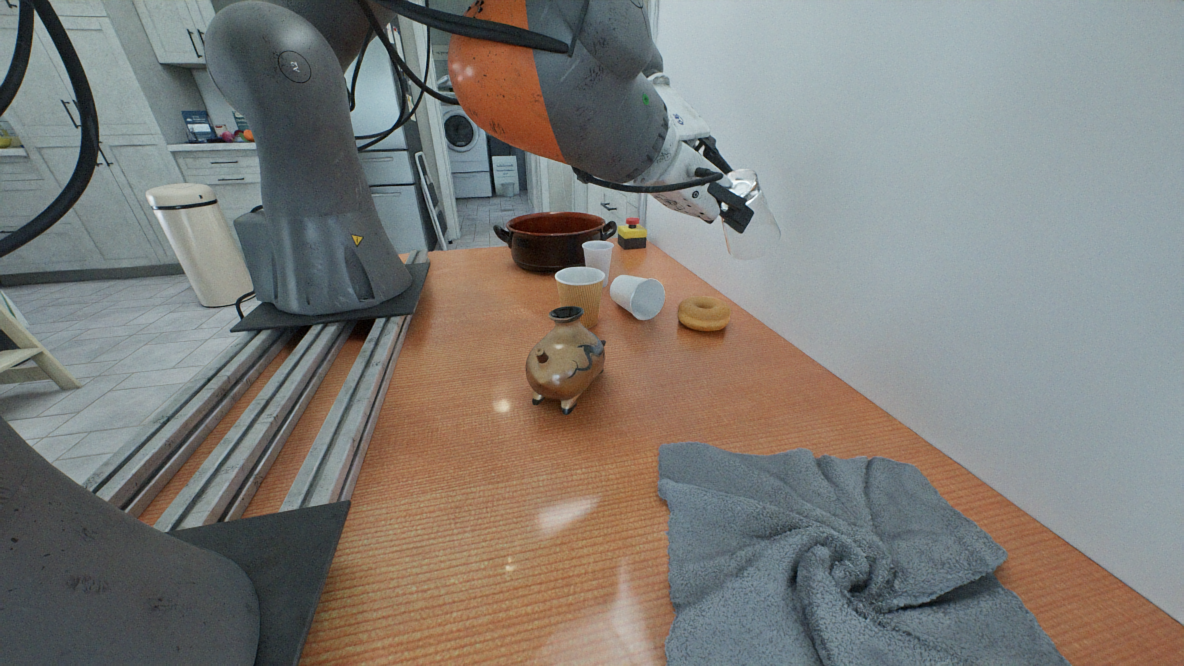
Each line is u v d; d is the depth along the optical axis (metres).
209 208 2.420
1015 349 0.383
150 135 2.691
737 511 0.381
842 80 0.529
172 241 2.395
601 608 0.320
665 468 0.442
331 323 0.684
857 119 0.515
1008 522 0.381
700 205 0.460
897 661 0.272
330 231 0.674
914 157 0.452
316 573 0.301
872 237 0.514
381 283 0.740
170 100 2.802
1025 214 0.364
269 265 0.721
